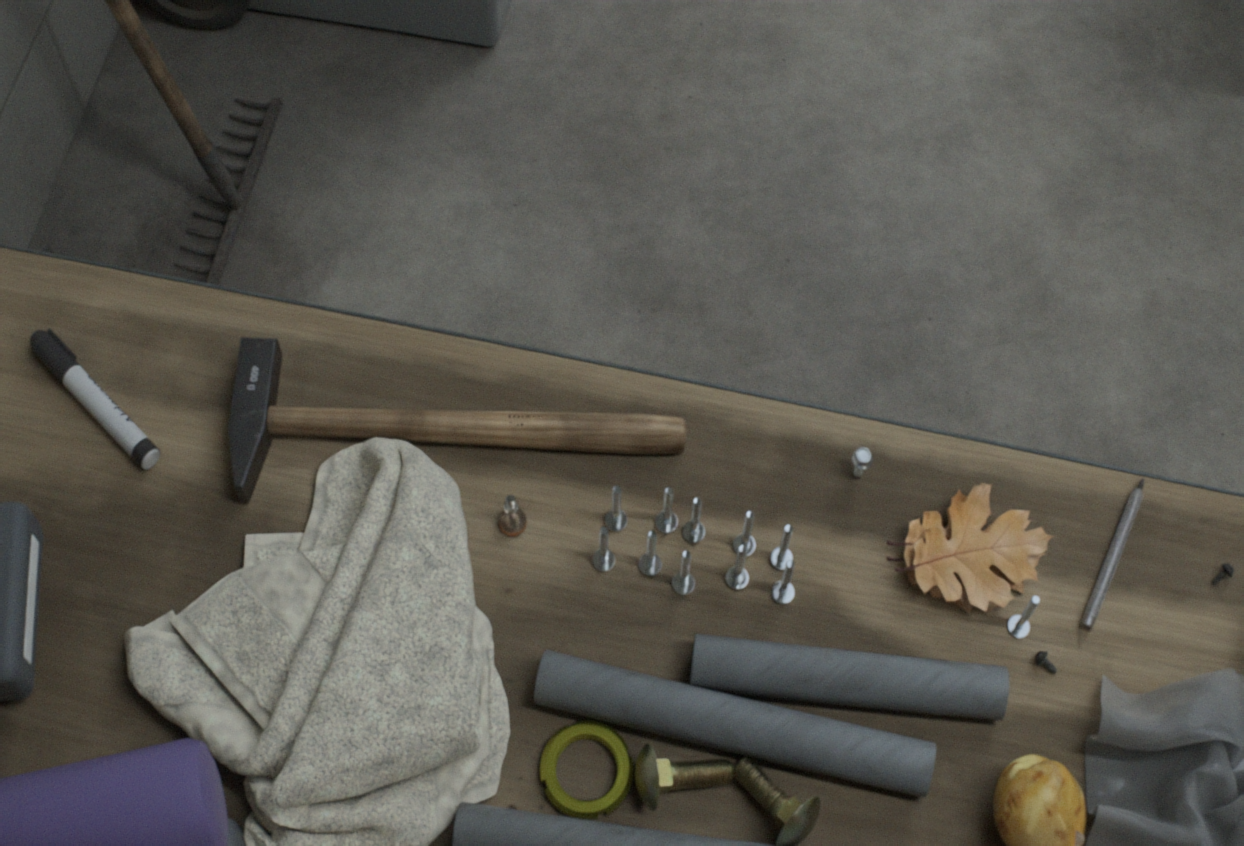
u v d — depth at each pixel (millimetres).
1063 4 2394
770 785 949
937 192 2239
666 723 959
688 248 2191
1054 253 2200
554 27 2351
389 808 924
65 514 1036
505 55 2328
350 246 2185
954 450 1066
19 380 1077
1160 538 1040
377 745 915
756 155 2259
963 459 1063
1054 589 1025
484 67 2318
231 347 1090
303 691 927
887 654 981
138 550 1026
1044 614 1018
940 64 2336
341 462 1042
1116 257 2200
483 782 959
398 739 919
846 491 1052
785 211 2220
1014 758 977
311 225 2199
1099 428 2086
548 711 986
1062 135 2287
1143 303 2169
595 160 2250
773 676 969
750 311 2151
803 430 1071
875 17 2371
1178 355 2136
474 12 2248
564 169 2243
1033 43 2359
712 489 1051
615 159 2252
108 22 2299
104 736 973
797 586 1024
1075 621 1016
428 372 1084
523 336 2130
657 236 2199
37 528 995
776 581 1025
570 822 931
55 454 1054
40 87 2119
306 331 1097
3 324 1096
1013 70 2335
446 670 937
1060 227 2219
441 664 938
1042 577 1029
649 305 2152
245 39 2338
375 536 988
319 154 2249
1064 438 2079
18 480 1045
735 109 2292
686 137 2270
